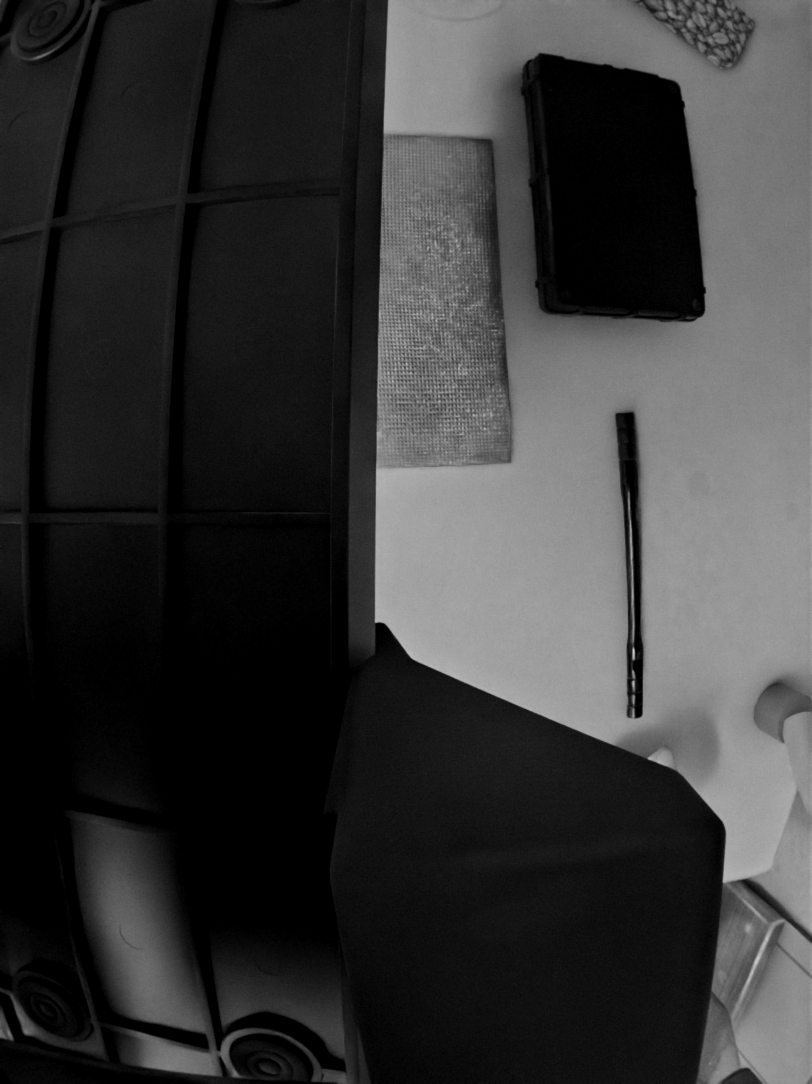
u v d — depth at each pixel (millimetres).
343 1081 83
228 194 77
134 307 81
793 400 328
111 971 85
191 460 81
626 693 326
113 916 85
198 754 82
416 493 295
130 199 80
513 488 303
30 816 85
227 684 81
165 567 80
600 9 278
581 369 302
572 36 278
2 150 82
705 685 340
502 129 279
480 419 292
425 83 269
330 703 80
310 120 78
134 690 83
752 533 333
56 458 82
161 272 80
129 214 79
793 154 310
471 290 283
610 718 330
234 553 81
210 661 81
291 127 78
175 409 80
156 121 79
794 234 316
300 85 78
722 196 305
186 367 80
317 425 79
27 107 81
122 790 83
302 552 80
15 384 83
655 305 283
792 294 320
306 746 81
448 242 278
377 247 83
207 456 80
